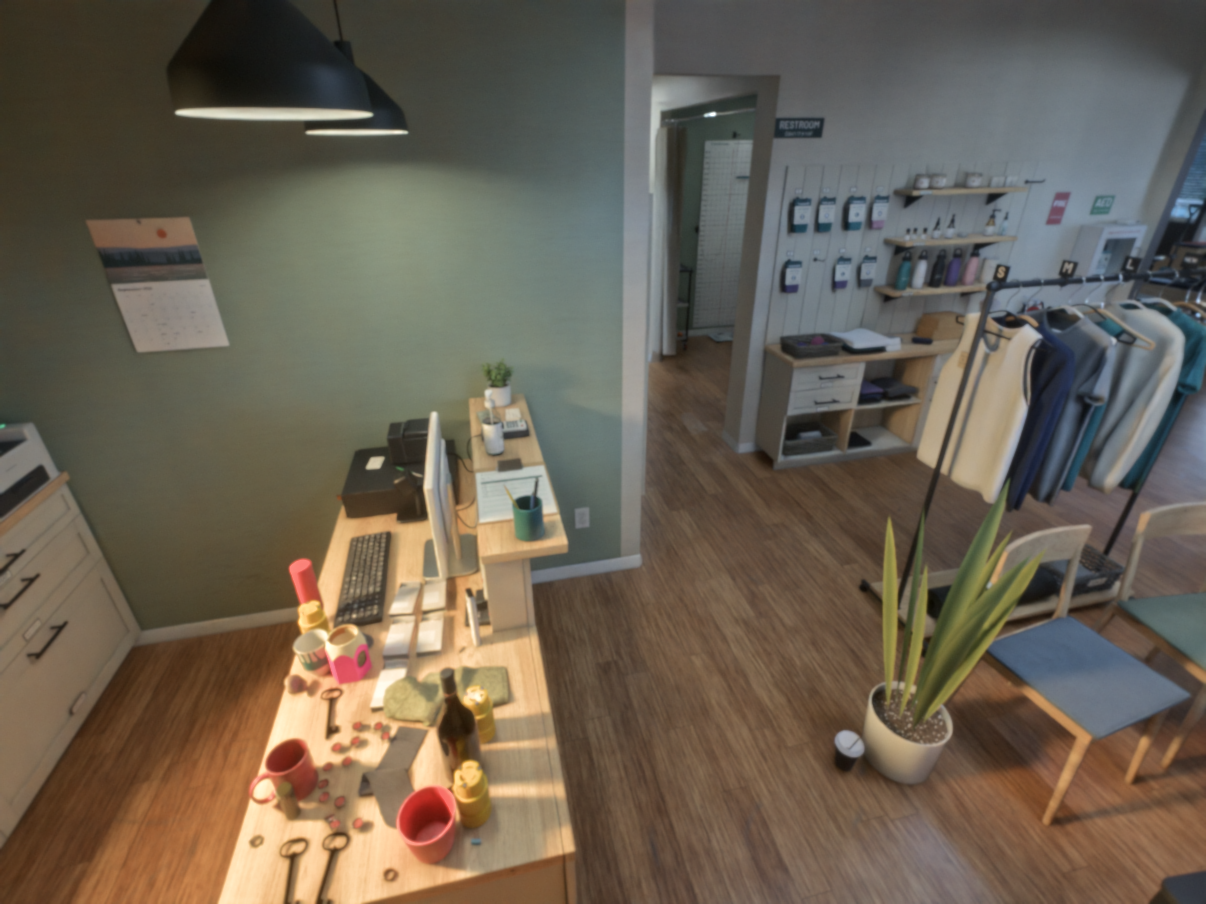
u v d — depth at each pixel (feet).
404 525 6.743
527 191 6.873
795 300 12.030
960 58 10.624
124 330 6.596
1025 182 11.962
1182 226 29.044
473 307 7.342
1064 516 11.049
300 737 4.301
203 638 8.533
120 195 6.030
